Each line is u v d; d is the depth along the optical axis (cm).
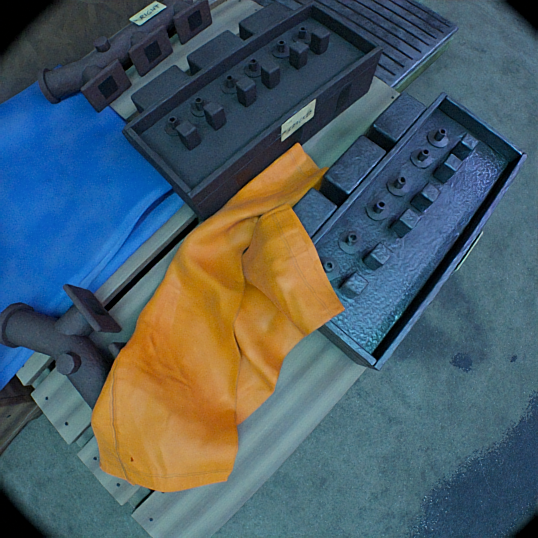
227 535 48.1
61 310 44.4
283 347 43.2
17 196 47.3
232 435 36.9
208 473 35.0
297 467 50.8
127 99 53.4
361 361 37.2
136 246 46.5
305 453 51.3
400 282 38.5
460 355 54.9
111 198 46.2
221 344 42.7
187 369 41.3
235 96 44.8
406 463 50.8
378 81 54.1
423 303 35.4
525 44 73.8
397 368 54.5
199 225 43.9
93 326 38.0
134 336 39.3
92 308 40.3
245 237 47.0
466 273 58.4
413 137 43.3
